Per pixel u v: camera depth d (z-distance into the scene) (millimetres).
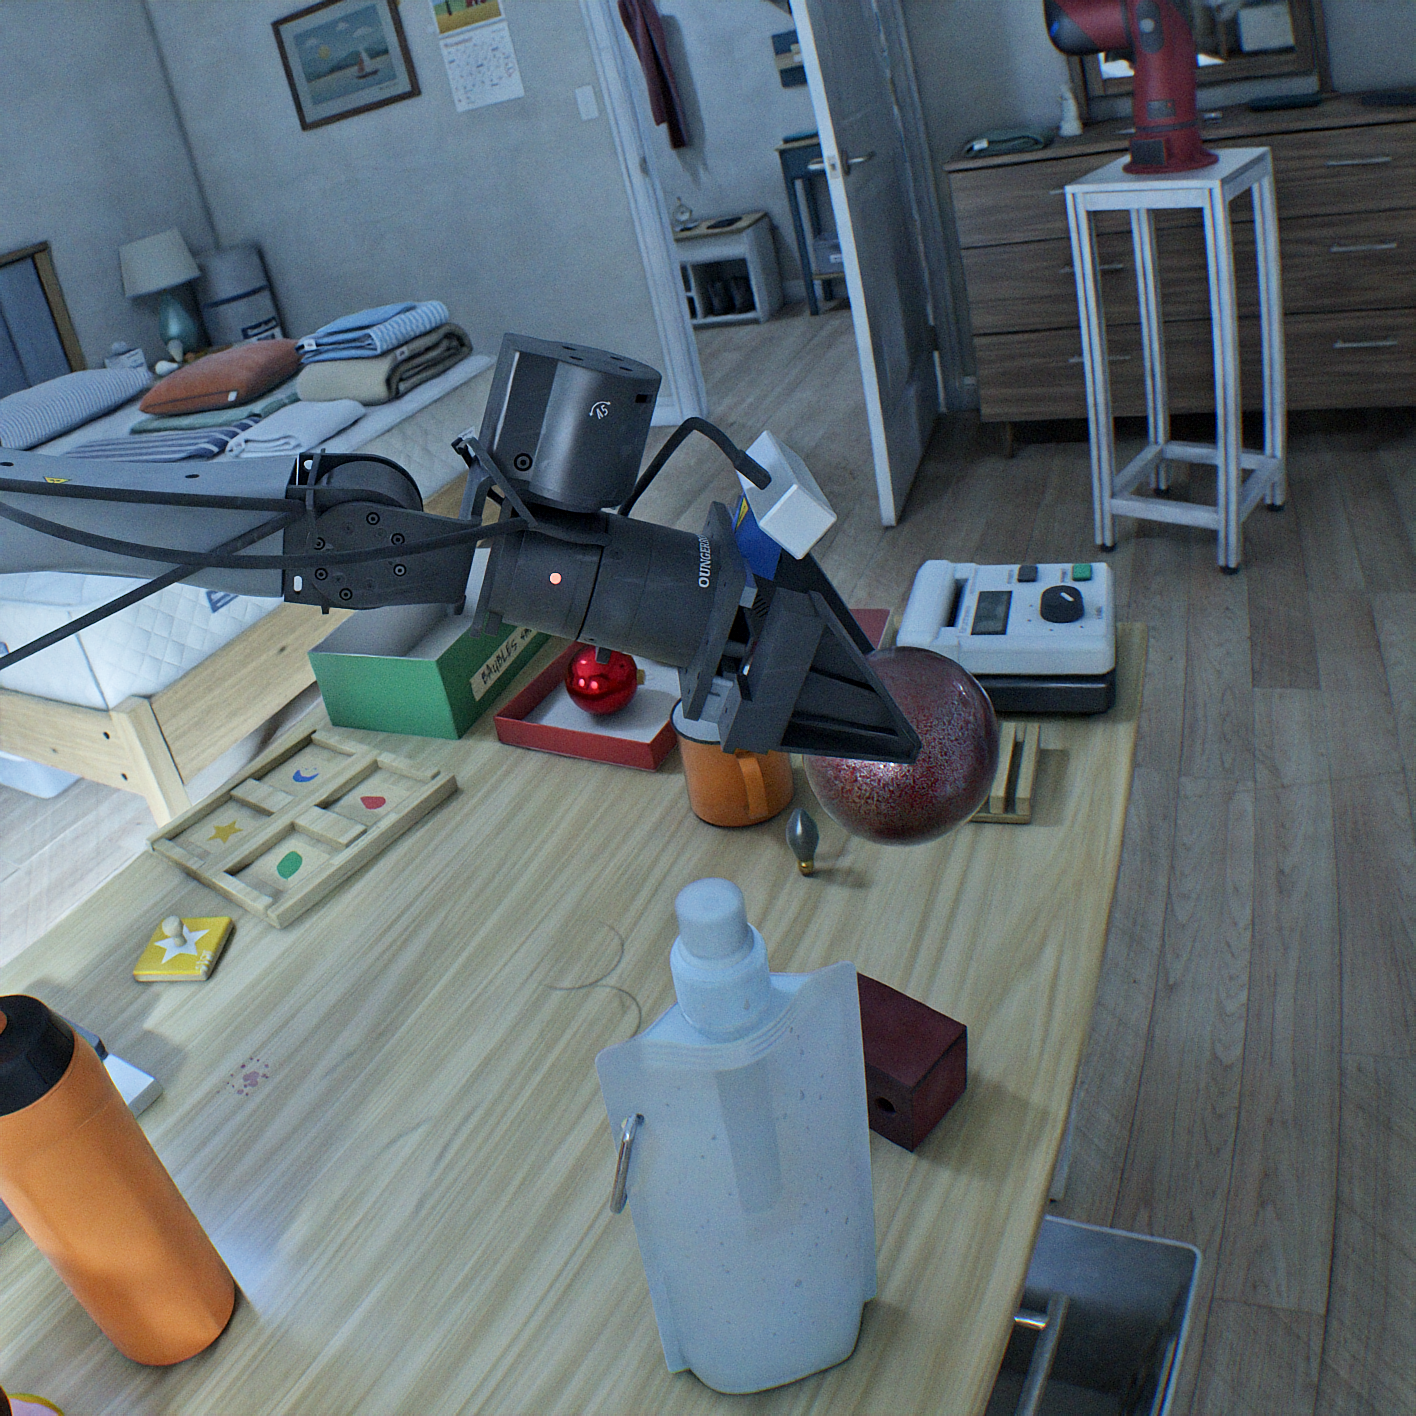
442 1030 658
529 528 478
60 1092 425
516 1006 661
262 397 3266
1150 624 1973
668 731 866
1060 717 747
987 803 682
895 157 3043
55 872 2321
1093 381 2162
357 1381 441
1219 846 1397
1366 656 1619
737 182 5194
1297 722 1555
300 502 474
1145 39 1877
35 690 2340
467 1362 438
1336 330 2176
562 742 909
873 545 2680
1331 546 1962
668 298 3823
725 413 3978
